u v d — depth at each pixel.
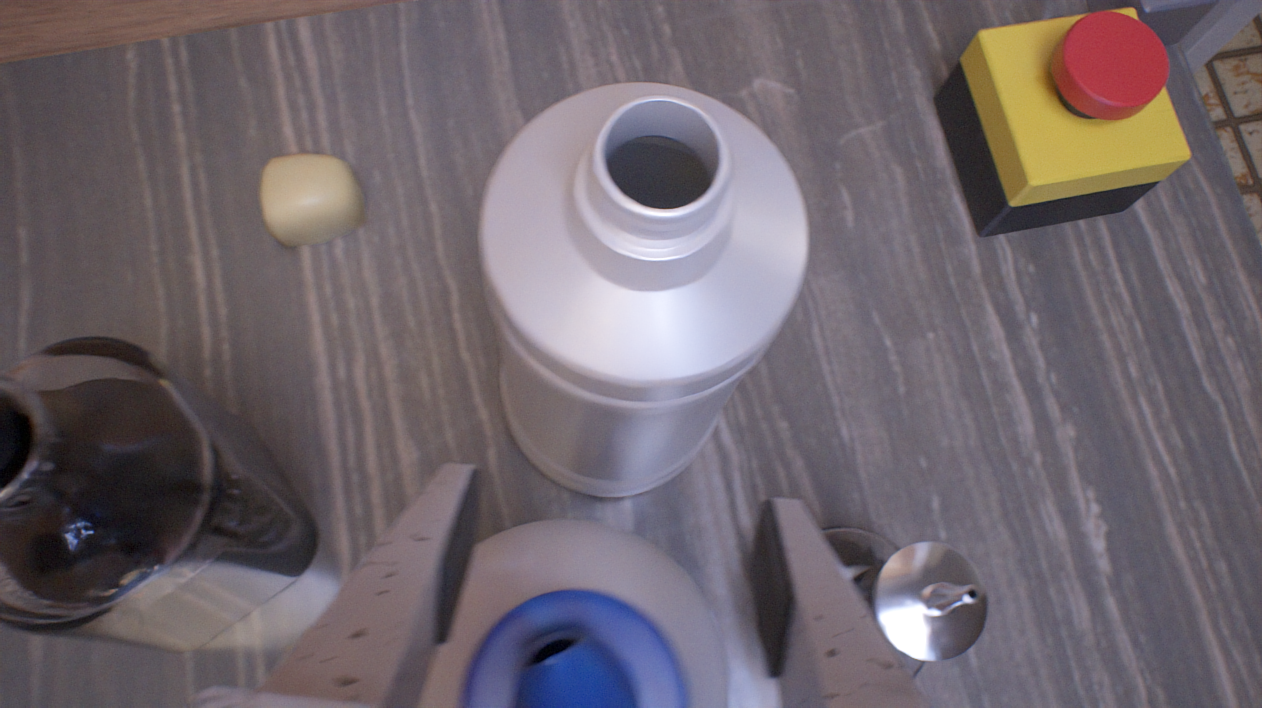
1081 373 0.441
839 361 0.435
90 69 0.449
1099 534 0.422
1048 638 0.410
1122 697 0.405
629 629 0.132
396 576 0.157
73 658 0.384
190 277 0.427
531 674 0.112
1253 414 0.441
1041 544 0.420
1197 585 0.419
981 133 0.434
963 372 0.437
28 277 0.422
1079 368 0.441
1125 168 0.409
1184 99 0.481
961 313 0.445
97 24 0.437
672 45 0.471
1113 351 0.444
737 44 0.473
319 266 0.432
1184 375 0.444
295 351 0.421
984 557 0.417
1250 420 0.440
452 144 0.450
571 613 0.133
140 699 0.382
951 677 0.403
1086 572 0.418
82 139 0.440
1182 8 0.454
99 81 0.448
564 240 0.248
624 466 0.353
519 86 0.460
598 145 0.223
